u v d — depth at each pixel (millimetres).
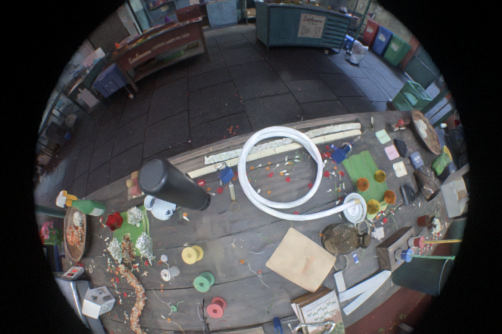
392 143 477
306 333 253
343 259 360
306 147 444
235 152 447
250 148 431
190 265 376
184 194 268
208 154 468
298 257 364
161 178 200
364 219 383
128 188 447
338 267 354
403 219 375
